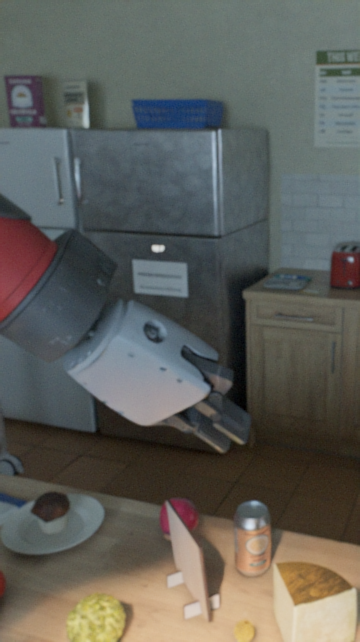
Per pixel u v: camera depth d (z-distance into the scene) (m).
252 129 3.214
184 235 3.019
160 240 2.994
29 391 3.520
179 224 2.940
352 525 2.719
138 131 2.872
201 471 3.145
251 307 3.146
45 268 0.452
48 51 3.746
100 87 3.708
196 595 1.020
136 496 2.926
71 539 1.176
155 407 0.538
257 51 3.367
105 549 1.172
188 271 2.995
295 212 3.539
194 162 2.829
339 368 3.091
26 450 3.342
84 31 3.640
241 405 3.423
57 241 0.504
